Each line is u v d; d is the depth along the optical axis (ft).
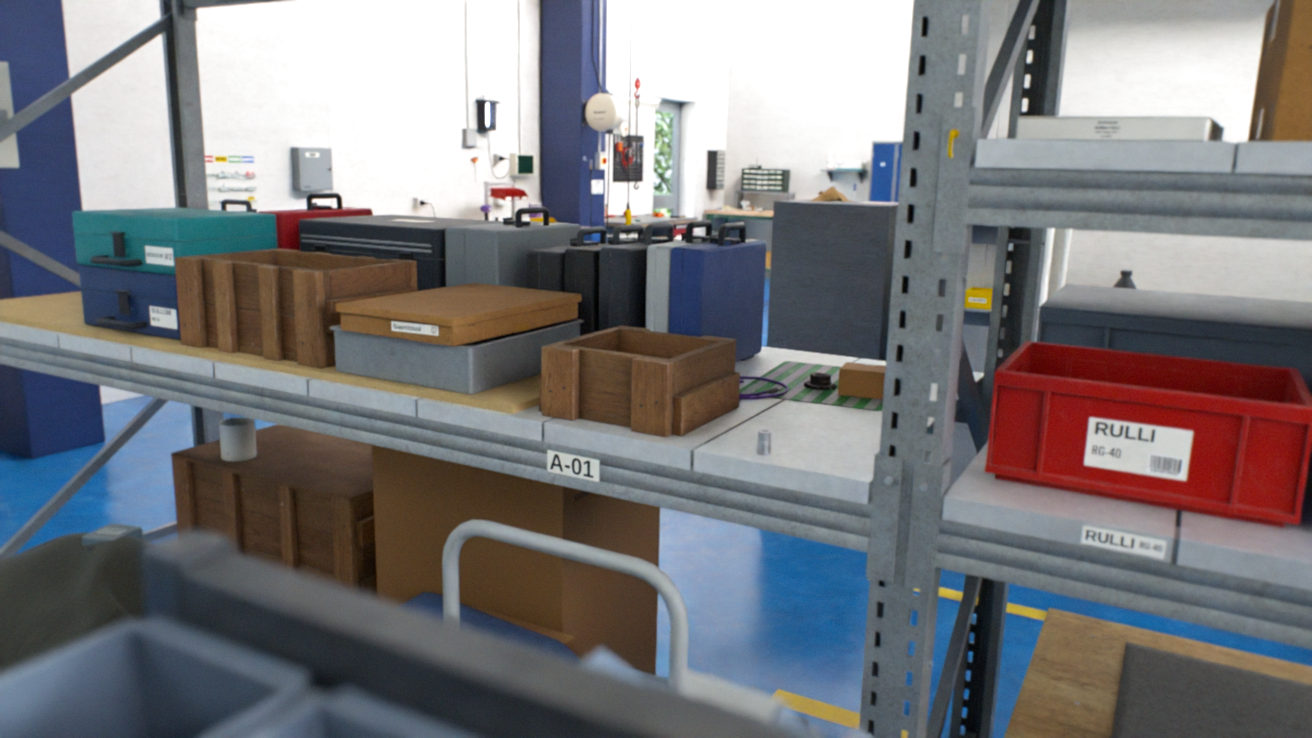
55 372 8.104
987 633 7.583
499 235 7.517
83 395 16.176
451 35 26.438
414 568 8.190
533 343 6.553
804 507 4.935
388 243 8.046
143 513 13.402
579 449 5.560
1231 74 11.651
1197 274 12.181
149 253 7.553
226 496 9.396
